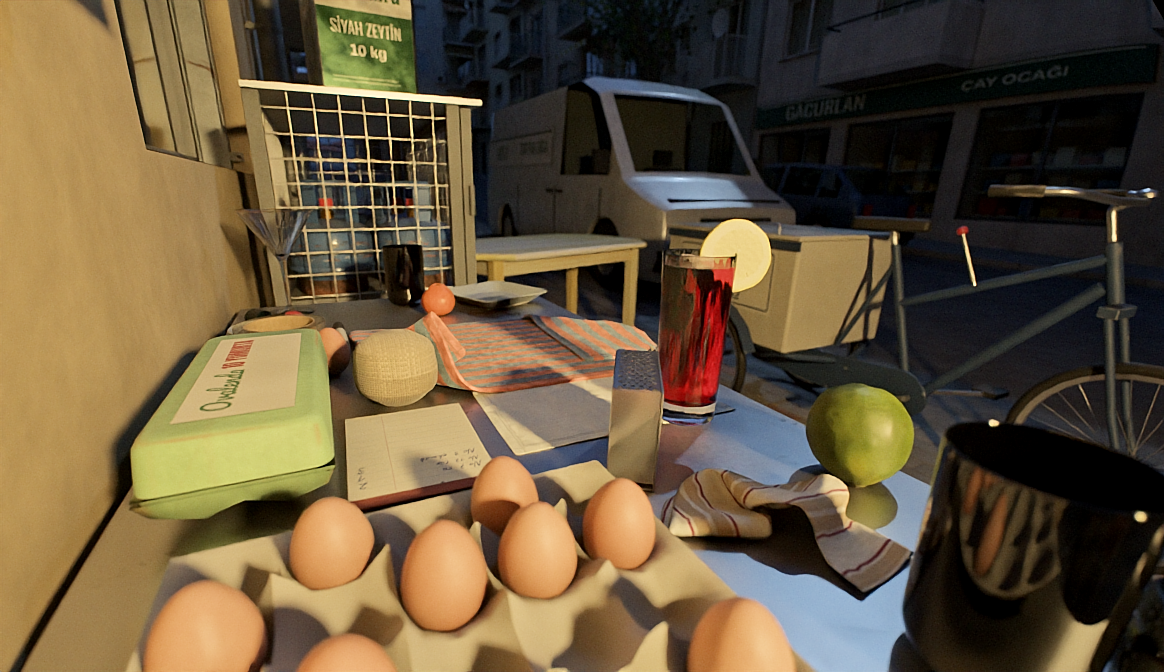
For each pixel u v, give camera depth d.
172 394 0.354
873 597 0.270
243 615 0.200
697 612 0.245
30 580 0.270
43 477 0.295
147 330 0.493
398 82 1.242
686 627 0.245
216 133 1.513
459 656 0.218
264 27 1.868
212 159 1.527
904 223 1.797
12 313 0.287
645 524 0.265
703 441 0.441
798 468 0.399
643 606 0.253
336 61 1.167
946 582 0.207
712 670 0.185
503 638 0.221
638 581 0.257
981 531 0.191
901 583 0.280
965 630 0.201
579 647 0.235
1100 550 0.168
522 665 0.210
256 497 0.319
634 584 0.255
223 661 0.189
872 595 0.272
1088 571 0.171
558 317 0.807
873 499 0.358
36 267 0.317
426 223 1.270
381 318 0.848
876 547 0.304
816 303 2.038
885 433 0.344
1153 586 0.196
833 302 2.082
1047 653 0.184
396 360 0.476
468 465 0.383
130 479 0.411
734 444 0.436
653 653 0.202
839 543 0.302
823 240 1.945
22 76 0.325
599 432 0.452
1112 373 1.332
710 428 0.466
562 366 0.610
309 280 1.212
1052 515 0.172
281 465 0.317
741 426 0.470
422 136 1.584
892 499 0.358
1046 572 0.177
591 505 0.274
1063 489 0.221
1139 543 0.164
